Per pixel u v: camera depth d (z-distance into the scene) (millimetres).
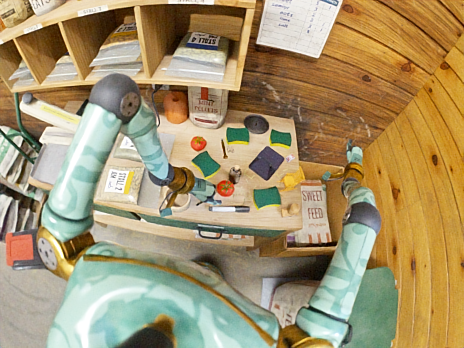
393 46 481
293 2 431
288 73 698
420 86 580
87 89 789
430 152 555
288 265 1405
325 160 1197
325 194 1336
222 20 524
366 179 1018
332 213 1257
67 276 170
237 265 1377
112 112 212
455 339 192
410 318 427
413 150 660
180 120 810
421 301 416
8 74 380
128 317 147
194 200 681
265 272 1367
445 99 455
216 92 632
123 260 184
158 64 483
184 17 514
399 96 667
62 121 550
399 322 474
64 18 265
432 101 531
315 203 1258
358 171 492
